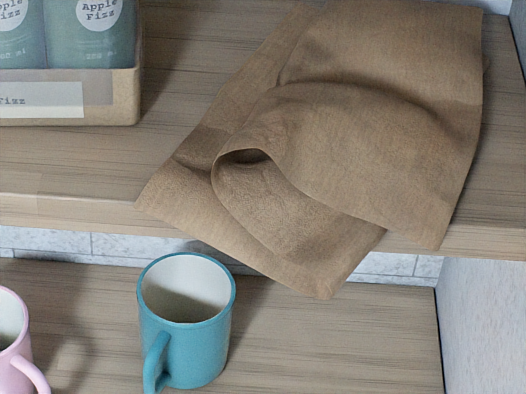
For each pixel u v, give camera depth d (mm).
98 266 972
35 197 599
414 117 634
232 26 731
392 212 590
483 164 647
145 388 820
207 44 714
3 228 947
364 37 696
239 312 946
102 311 934
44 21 616
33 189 601
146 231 616
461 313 870
